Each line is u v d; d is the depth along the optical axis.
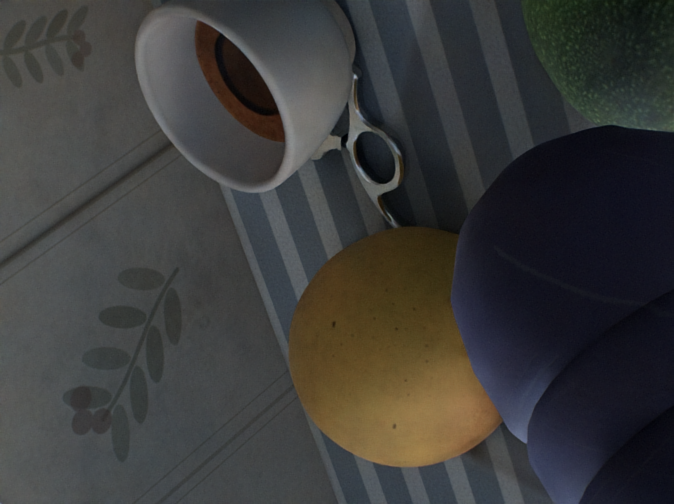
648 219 0.075
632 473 0.072
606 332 0.074
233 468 0.762
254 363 0.763
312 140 0.499
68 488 0.697
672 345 0.072
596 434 0.073
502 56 0.493
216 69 0.528
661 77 0.353
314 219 0.594
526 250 0.076
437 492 0.637
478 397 0.502
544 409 0.076
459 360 0.496
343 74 0.505
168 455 0.733
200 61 0.531
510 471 0.600
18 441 0.676
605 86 0.362
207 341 0.741
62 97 0.670
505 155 0.514
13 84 0.653
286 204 0.600
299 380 0.517
